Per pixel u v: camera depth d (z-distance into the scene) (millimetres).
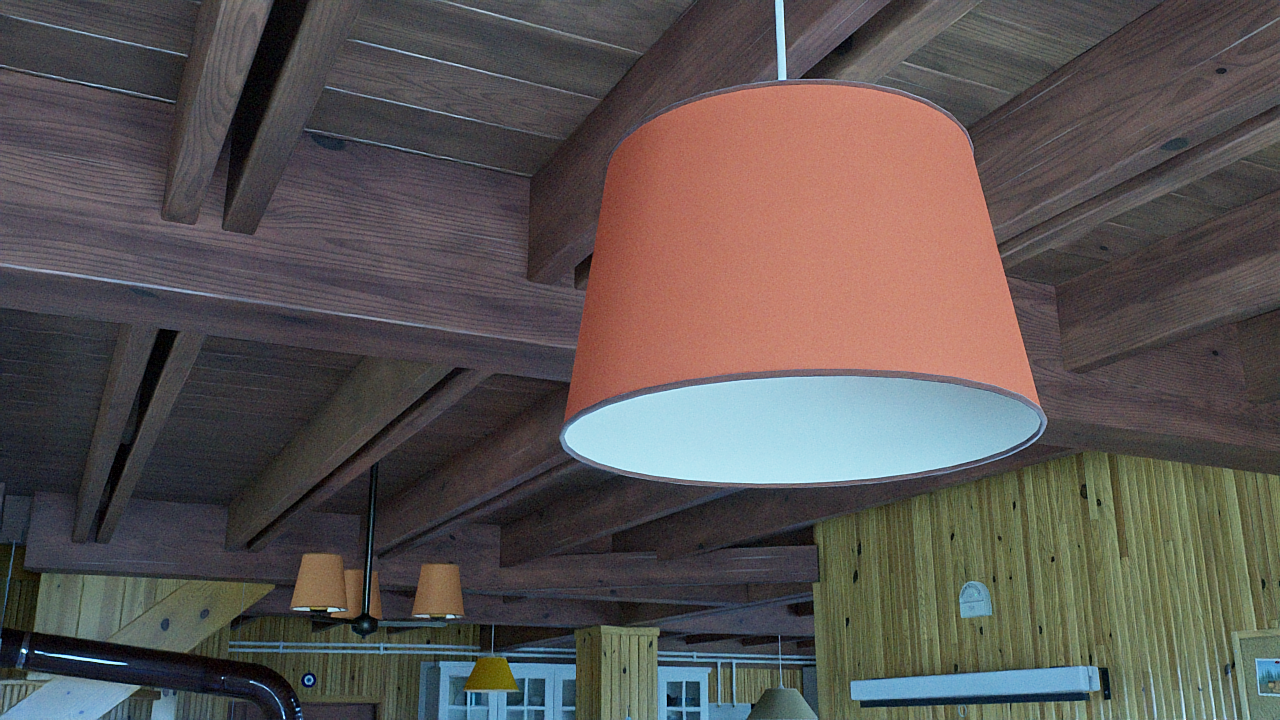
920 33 1226
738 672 9871
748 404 981
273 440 3691
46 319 2610
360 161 1822
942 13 1192
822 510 3977
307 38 1232
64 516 4464
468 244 1866
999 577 3968
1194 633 3281
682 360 696
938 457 920
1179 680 3301
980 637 4012
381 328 1803
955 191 759
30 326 2655
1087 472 3687
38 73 1640
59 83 1653
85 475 3839
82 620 4615
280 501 3689
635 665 6791
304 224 1756
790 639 9332
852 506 3831
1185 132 1430
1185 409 2502
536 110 1739
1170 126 1447
